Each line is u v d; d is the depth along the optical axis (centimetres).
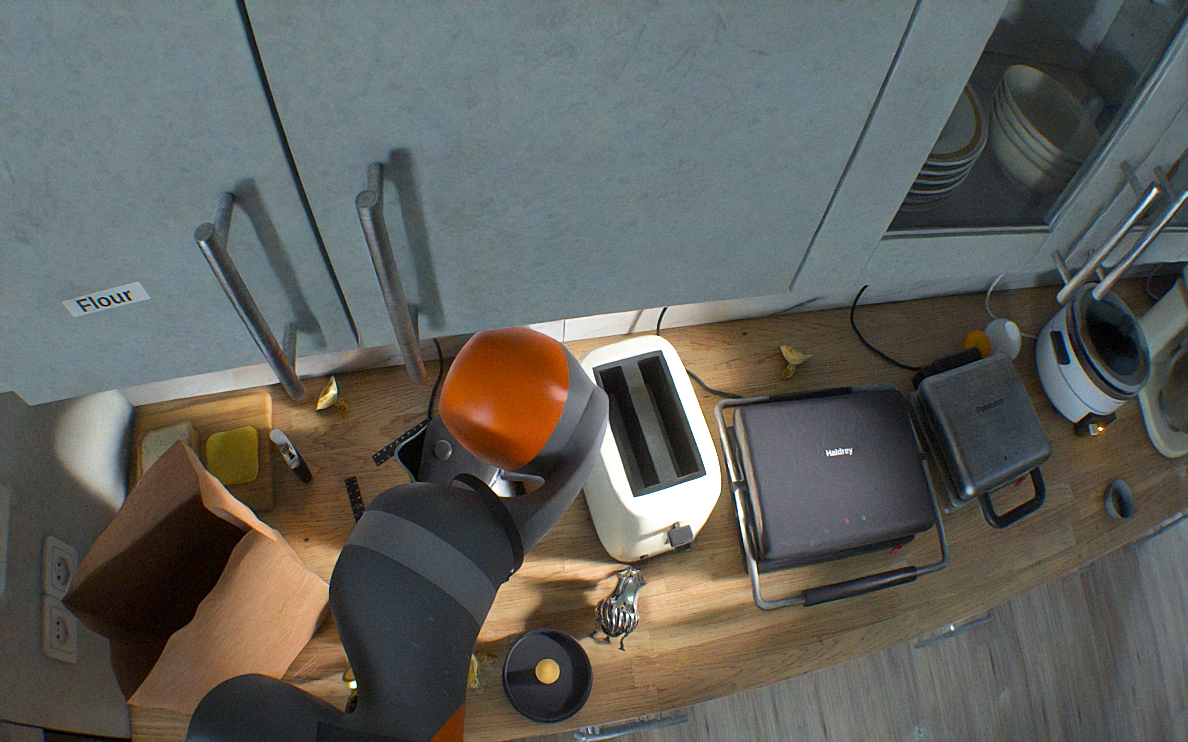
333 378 108.4
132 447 104.8
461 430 61.3
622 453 90.6
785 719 175.6
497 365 60.1
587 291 47.9
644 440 92.6
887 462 99.5
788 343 122.1
